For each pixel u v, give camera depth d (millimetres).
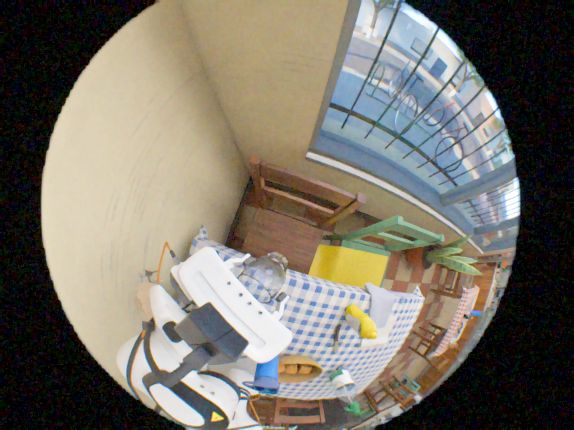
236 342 65
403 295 488
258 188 589
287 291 464
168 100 252
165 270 451
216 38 181
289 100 396
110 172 168
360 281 739
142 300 175
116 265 207
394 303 435
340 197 434
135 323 232
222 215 923
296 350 406
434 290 971
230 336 66
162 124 277
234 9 90
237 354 57
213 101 436
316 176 871
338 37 145
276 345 147
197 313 65
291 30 157
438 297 1009
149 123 232
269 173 461
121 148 179
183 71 232
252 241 793
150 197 328
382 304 433
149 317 167
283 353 403
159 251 408
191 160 471
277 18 125
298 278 502
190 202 549
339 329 415
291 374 352
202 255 195
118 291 196
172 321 88
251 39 194
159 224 392
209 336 57
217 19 114
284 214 844
